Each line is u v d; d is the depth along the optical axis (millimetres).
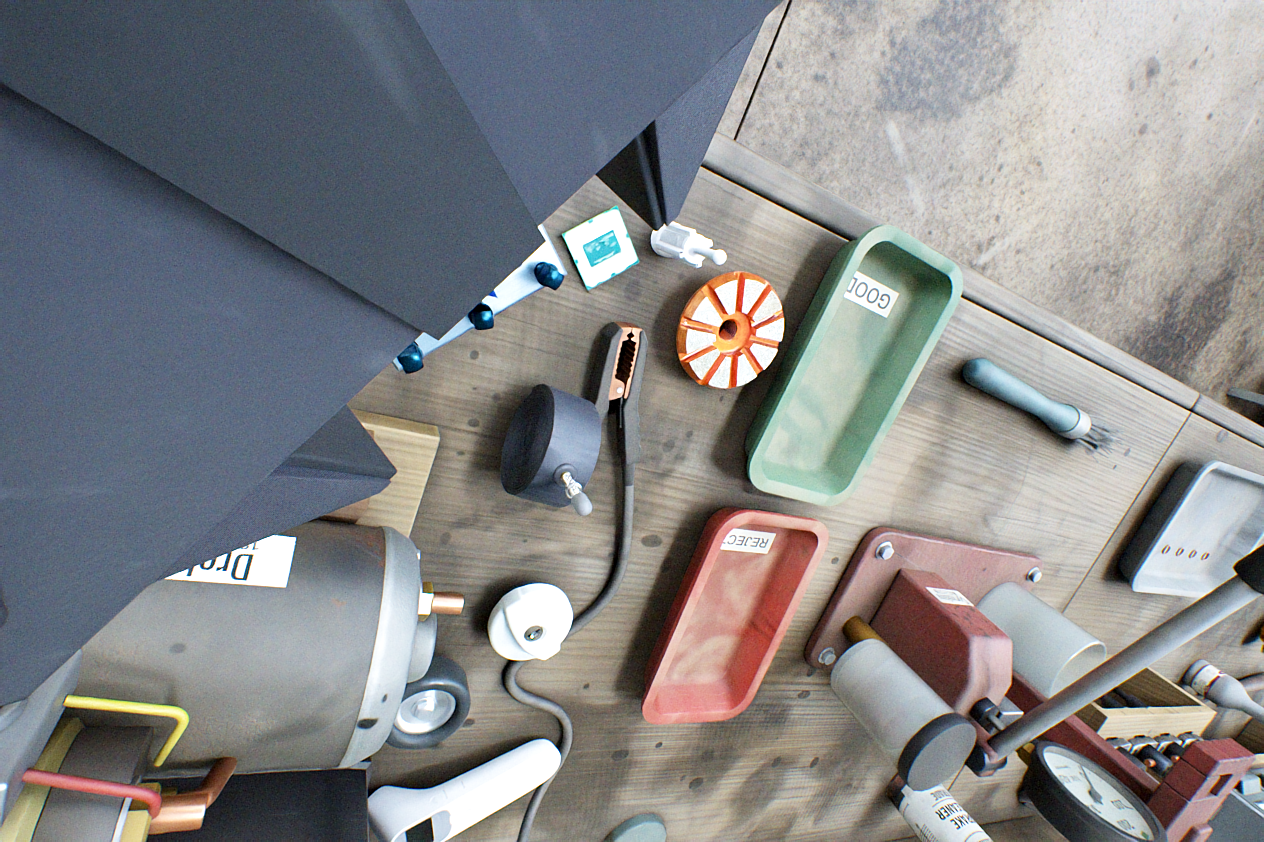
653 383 422
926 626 551
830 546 558
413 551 304
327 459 80
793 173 404
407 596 279
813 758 684
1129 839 445
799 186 408
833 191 1496
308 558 267
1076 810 462
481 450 393
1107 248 1955
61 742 188
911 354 464
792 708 632
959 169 1615
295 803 387
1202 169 1984
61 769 183
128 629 222
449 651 442
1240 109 1944
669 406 434
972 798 888
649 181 85
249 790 384
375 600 269
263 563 255
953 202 1649
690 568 488
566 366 393
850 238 441
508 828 537
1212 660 1049
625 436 410
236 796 378
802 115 1391
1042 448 625
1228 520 850
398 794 451
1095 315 2060
